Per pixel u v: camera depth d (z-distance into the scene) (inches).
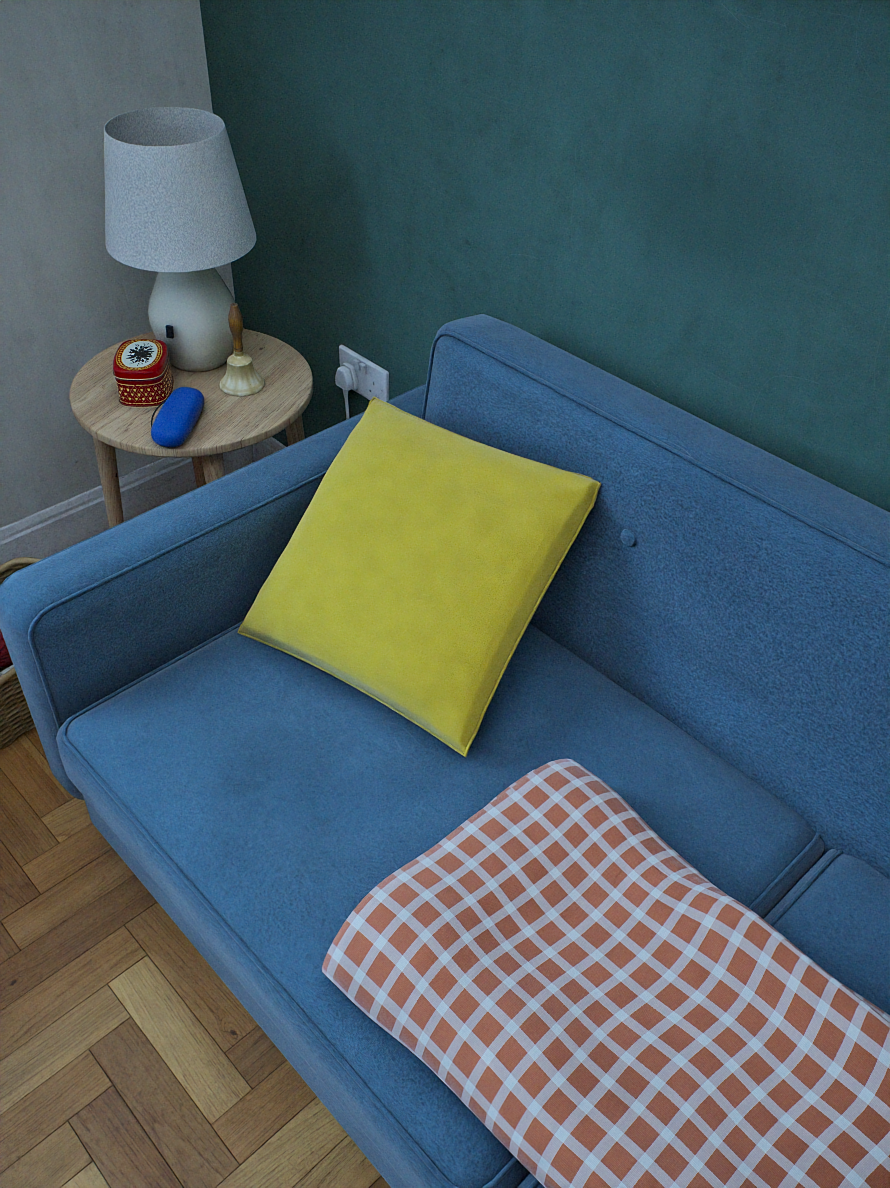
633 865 47.29
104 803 53.66
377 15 63.97
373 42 65.24
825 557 47.95
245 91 77.14
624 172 55.84
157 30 75.29
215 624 62.49
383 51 64.95
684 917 45.52
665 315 58.06
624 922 45.90
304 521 60.08
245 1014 61.89
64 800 72.95
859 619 47.47
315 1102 58.28
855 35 44.36
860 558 47.05
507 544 54.36
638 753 55.38
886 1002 45.73
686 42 50.01
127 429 71.03
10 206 74.30
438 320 72.65
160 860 50.85
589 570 58.38
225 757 53.97
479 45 59.22
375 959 43.31
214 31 76.65
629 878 47.01
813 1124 39.91
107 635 56.94
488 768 54.72
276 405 73.80
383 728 56.09
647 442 53.47
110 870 68.90
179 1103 58.09
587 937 45.44
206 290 73.25
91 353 84.64
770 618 50.75
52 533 90.30
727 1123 39.91
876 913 48.87
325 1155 56.29
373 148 69.62
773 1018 42.75
